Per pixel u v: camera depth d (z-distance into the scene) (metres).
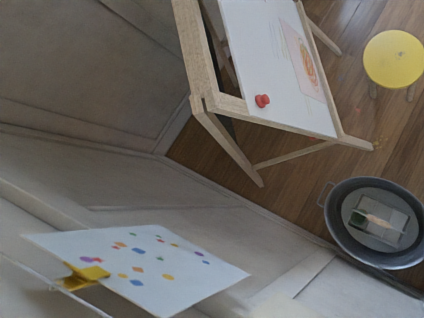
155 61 1.399
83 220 0.648
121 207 0.811
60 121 1.135
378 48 1.522
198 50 0.663
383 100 1.761
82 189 0.820
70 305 0.437
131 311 0.483
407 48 1.522
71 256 0.421
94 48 1.142
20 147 0.890
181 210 1.034
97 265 0.419
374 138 1.713
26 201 0.605
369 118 1.738
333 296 0.950
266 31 0.970
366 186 1.633
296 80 1.044
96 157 1.142
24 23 0.932
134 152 1.455
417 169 1.676
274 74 0.913
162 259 0.530
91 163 1.052
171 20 1.381
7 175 0.675
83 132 1.231
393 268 1.372
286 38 1.094
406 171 1.674
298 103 0.992
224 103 0.657
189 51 0.663
